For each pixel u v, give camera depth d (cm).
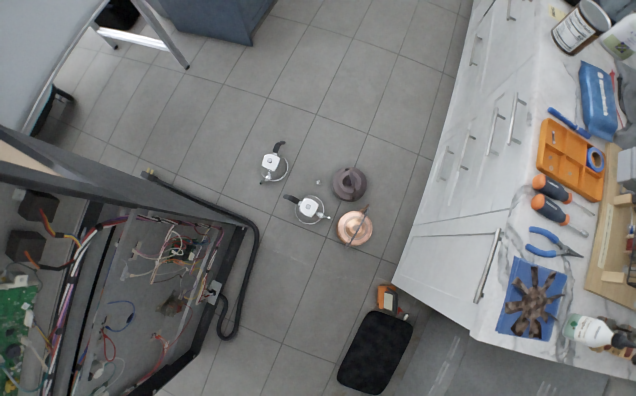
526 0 71.7
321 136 143.8
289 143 143.2
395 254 135.3
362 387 122.2
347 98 147.3
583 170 45.7
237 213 137.7
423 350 123.6
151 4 143.4
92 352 44.0
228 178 140.2
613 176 44.8
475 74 108.5
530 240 45.2
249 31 140.6
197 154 142.1
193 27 147.0
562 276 42.8
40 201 29.4
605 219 43.5
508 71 75.7
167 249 77.1
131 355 71.0
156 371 92.8
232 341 128.1
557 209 43.1
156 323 83.2
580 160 47.2
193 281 105.6
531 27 65.3
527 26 68.1
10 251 27.0
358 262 134.7
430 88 149.1
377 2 158.8
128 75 150.1
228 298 131.4
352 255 135.2
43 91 72.0
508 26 85.4
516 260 44.1
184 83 148.7
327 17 156.1
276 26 154.8
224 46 152.5
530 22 66.5
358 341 125.8
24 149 47.4
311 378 125.7
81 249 38.8
